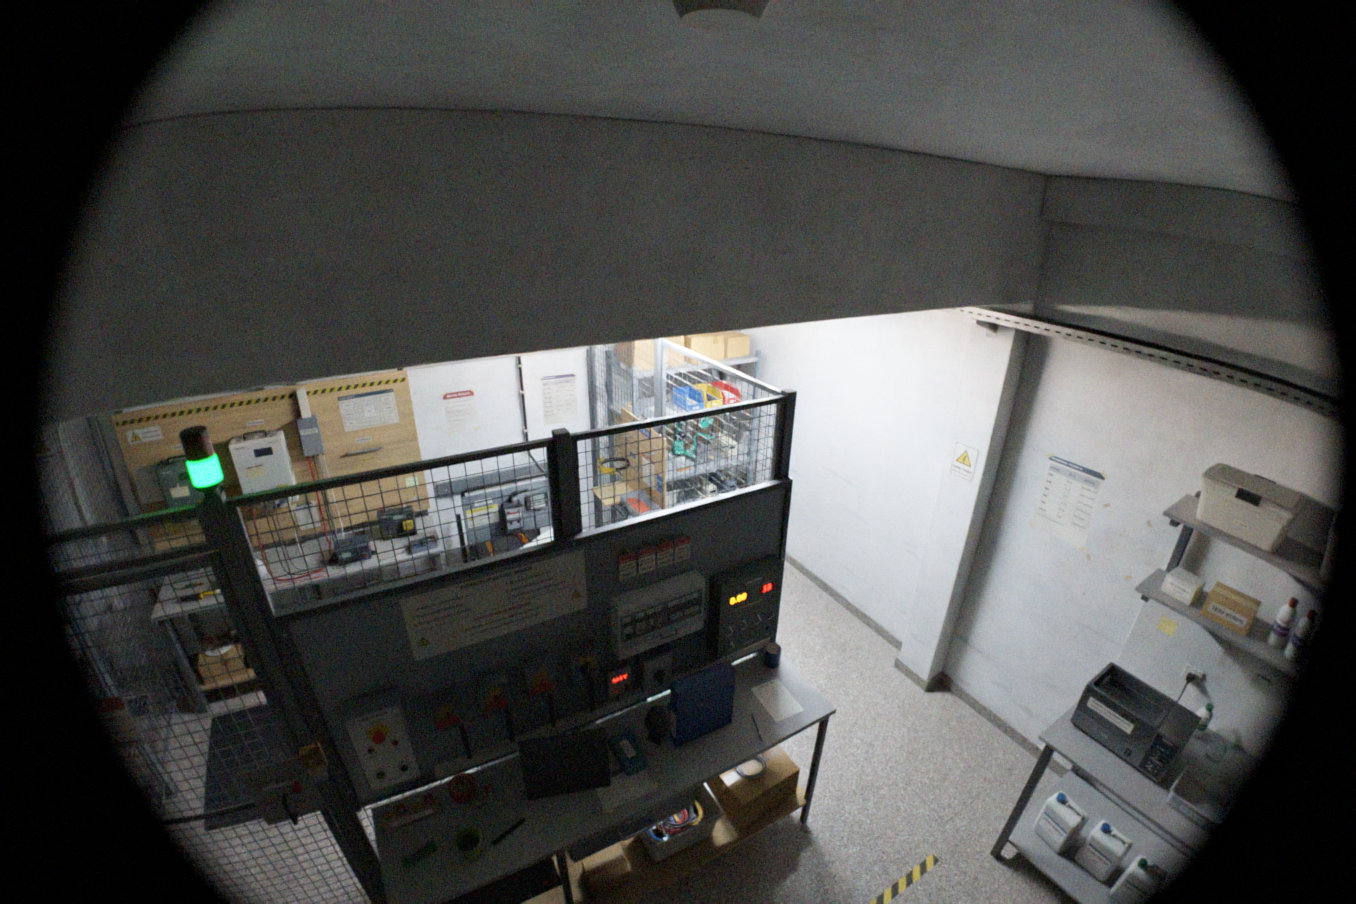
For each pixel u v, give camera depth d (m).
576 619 2.128
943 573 3.368
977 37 0.615
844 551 4.328
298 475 3.471
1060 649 2.917
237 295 1.147
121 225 0.976
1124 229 2.308
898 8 0.547
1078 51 0.607
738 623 2.482
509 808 1.994
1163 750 1.937
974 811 2.825
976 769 3.069
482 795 2.036
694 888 2.487
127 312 1.037
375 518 3.825
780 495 2.467
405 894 1.663
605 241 1.538
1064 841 2.387
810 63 0.814
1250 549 1.808
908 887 2.469
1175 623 2.311
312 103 1.054
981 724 3.367
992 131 1.339
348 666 1.722
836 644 4.047
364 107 1.152
